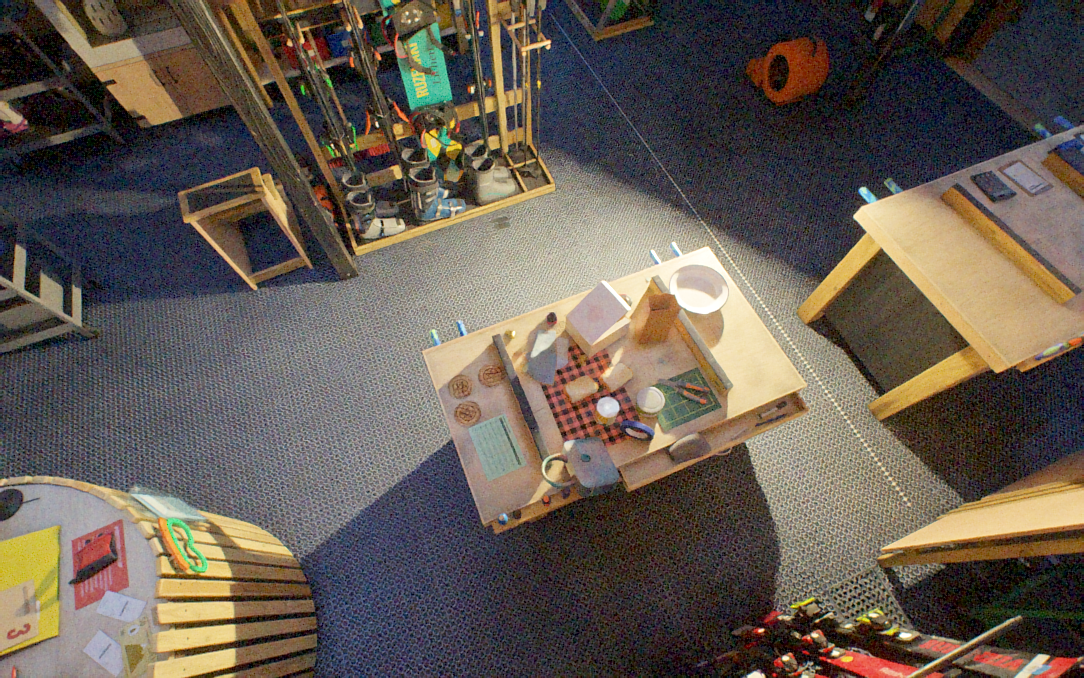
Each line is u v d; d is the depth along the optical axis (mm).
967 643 1187
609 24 4179
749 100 3788
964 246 2013
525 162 3319
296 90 3964
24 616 1390
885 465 2552
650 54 4058
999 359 1805
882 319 2458
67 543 1501
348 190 2981
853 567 2358
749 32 4147
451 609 2312
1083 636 2028
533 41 4160
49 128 3531
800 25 4176
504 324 2007
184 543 1617
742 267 3116
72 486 1563
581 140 3642
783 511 2468
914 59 3952
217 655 1527
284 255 3242
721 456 2596
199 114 3805
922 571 2335
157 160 3647
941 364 2191
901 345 2409
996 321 1859
